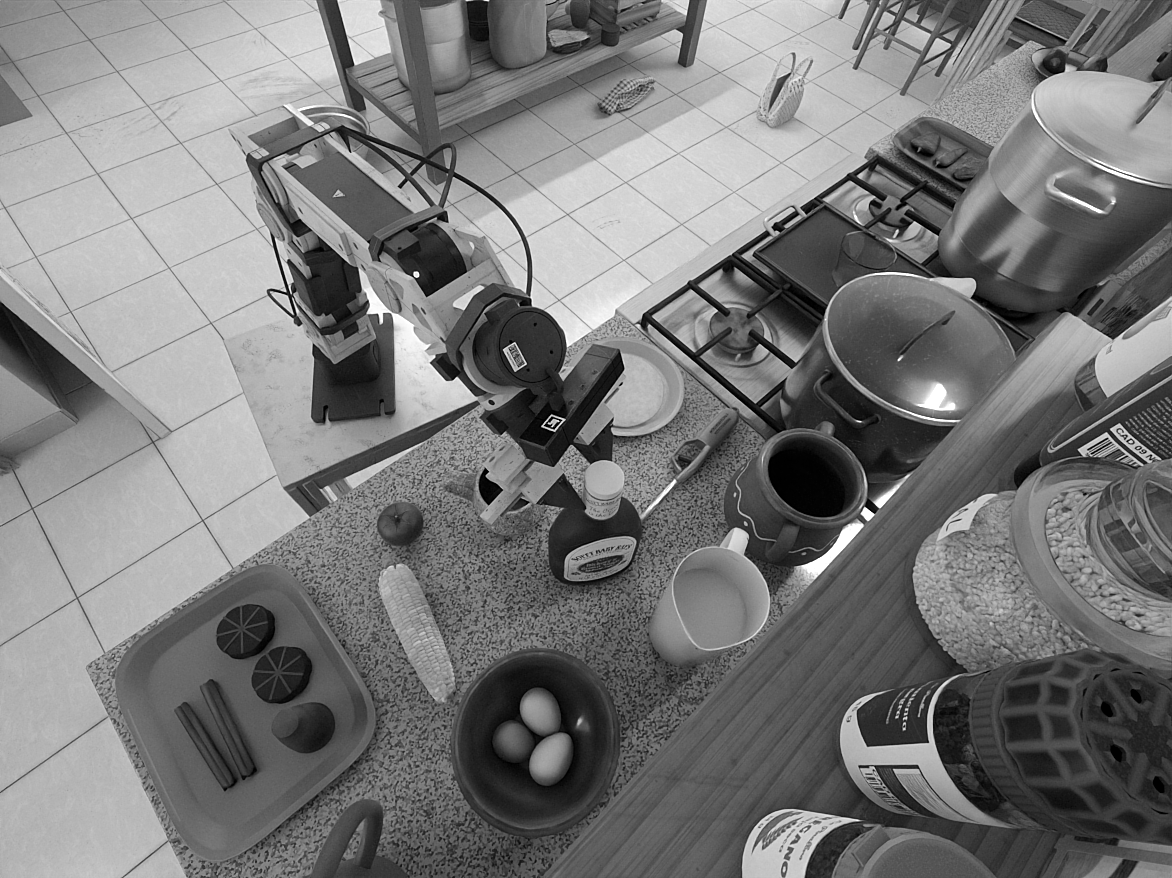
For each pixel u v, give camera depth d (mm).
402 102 2449
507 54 2551
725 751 270
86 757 1397
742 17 3406
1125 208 834
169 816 595
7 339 1776
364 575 748
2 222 2240
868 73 3182
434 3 2207
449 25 2287
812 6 3527
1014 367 399
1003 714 172
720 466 860
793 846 204
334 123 544
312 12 3138
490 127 2730
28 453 1775
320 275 695
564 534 644
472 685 626
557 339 448
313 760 641
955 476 352
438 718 672
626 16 2789
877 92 3091
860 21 3471
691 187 2603
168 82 2748
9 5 2989
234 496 1748
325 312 769
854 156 1292
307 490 891
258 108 2692
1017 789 169
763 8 3476
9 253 2165
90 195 2343
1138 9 2402
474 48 2693
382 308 1031
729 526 743
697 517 817
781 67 3156
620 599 753
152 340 2011
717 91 3001
